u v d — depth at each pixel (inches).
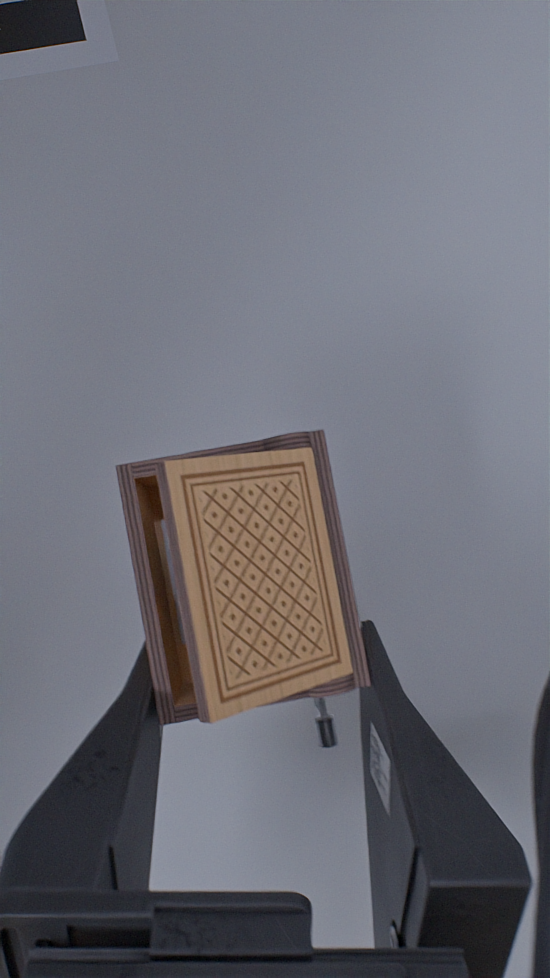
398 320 13.27
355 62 13.82
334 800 12.16
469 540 12.89
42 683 12.00
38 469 12.41
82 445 12.52
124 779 6.99
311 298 13.18
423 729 7.53
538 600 12.86
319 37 13.82
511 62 14.10
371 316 13.24
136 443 12.60
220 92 13.52
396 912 7.20
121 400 12.67
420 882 6.50
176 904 6.04
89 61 13.37
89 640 12.14
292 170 13.45
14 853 6.36
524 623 12.79
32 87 13.22
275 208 13.33
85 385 12.65
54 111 13.20
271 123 13.53
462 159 13.76
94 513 12.40
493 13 14.19
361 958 6.06
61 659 12.07
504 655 12.69
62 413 12.56
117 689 12.09
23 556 12.22
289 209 13.35
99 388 12.67
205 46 13.60
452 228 13.58
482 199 13.70
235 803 12.03
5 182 12.97
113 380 12.70
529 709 12.62
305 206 13.39
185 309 12.96
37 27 13.36
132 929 6.18
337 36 13.85
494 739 12.51
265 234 13.26
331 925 11.92
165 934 5.91
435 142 13.76
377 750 7.88
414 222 13.53
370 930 11.96
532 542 12.98
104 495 12.45
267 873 11.94
